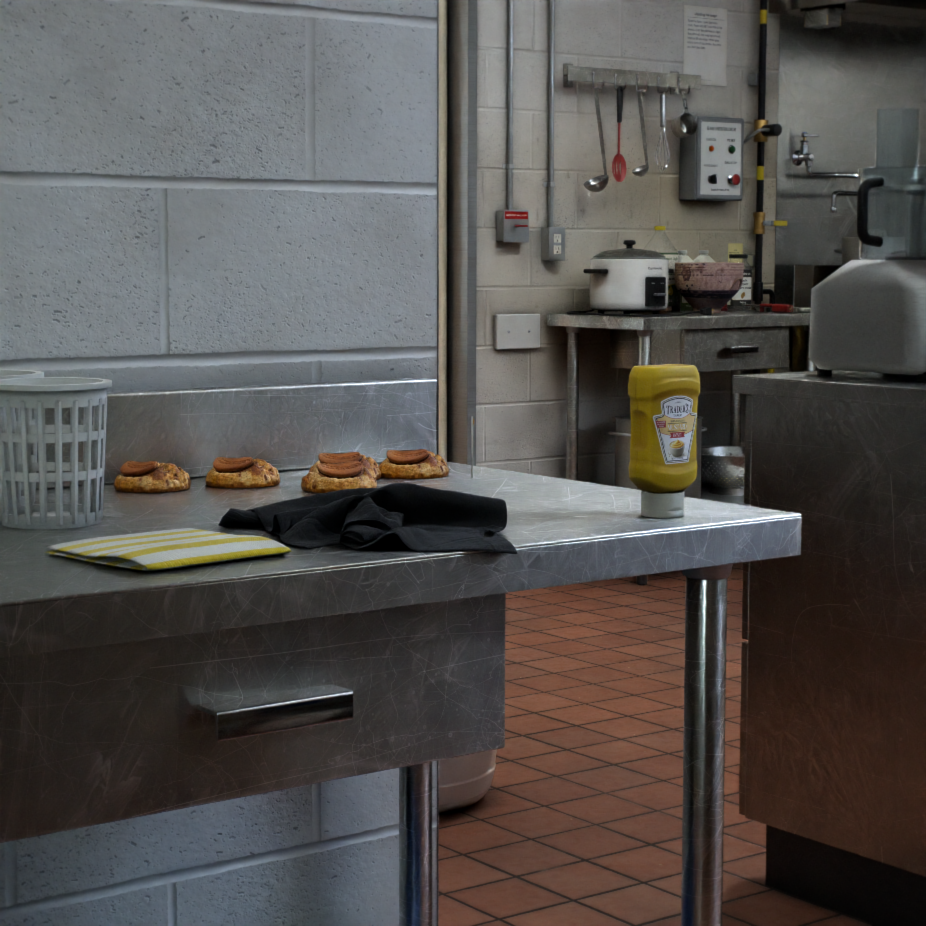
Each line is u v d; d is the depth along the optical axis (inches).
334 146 91.45
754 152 289.88
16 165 82.24
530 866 140.71
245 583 61.10
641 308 261.21
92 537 68.89
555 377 271.11
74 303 84.35
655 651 216.33
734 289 268.13
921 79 309.99
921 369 126.88
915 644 124.36
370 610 65.37
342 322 92.58
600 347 275.48
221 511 75.82
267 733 63.36
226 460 84.12
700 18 281.11
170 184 86.57
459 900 133.33
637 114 275.72
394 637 66.04
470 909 131.52
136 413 84.95
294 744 64.02
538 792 159.91
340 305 92.43
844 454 128.15
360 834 95.85
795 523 75.54
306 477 82.47
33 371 77.86
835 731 130.36
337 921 95.49
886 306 128.10
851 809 129.67
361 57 91.90
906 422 123.79
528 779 163.84
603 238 274.03
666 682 200.79
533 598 249.20
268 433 89.00
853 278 130.59
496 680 68.83
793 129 294.16
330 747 64.87
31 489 73.85
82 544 65.04
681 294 270.71
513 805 156.15
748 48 287.28
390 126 93.21
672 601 247.26
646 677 203.13
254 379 90.00
